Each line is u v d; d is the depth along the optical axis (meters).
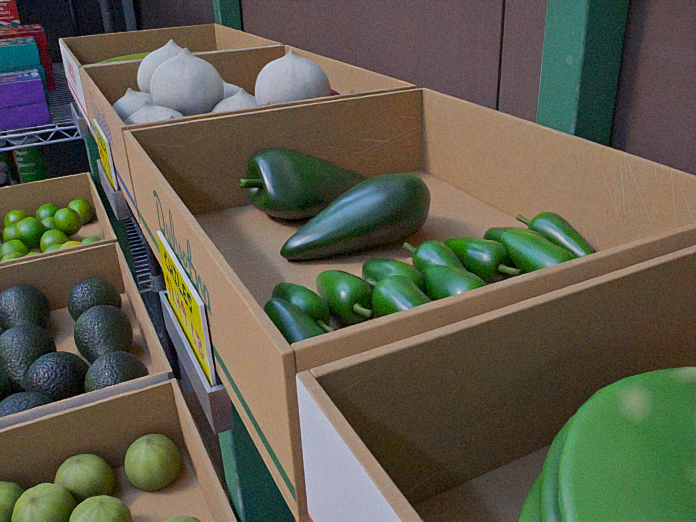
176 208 0.347
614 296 0.264
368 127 0.587
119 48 1.113
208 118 0.520
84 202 1.149
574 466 0.192
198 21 1.458
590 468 0.192
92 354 0.727
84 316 0.746
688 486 0.192
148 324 0.692
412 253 0.435
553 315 0.250
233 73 0.867
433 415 0.241
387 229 0.448
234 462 0.427
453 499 0.261
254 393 0.274
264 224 0.523
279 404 0.238
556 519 0.197
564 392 0.275
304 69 0.620
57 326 0.845
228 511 0.459
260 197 0.514
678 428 0.209
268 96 0.619
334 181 0.527
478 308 0.254
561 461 0.196
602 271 0.281
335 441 0.187
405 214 0.446
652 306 0.280
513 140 0.498
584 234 0.452
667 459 0.199
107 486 0.561
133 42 1.119
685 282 0.285
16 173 1.970
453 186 0.589
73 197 1.178
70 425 0.569
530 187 0.493
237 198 0.556
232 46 1.100
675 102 0.417
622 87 0.453
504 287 0.256
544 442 0.284
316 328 0.325
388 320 0.236
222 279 0.279
